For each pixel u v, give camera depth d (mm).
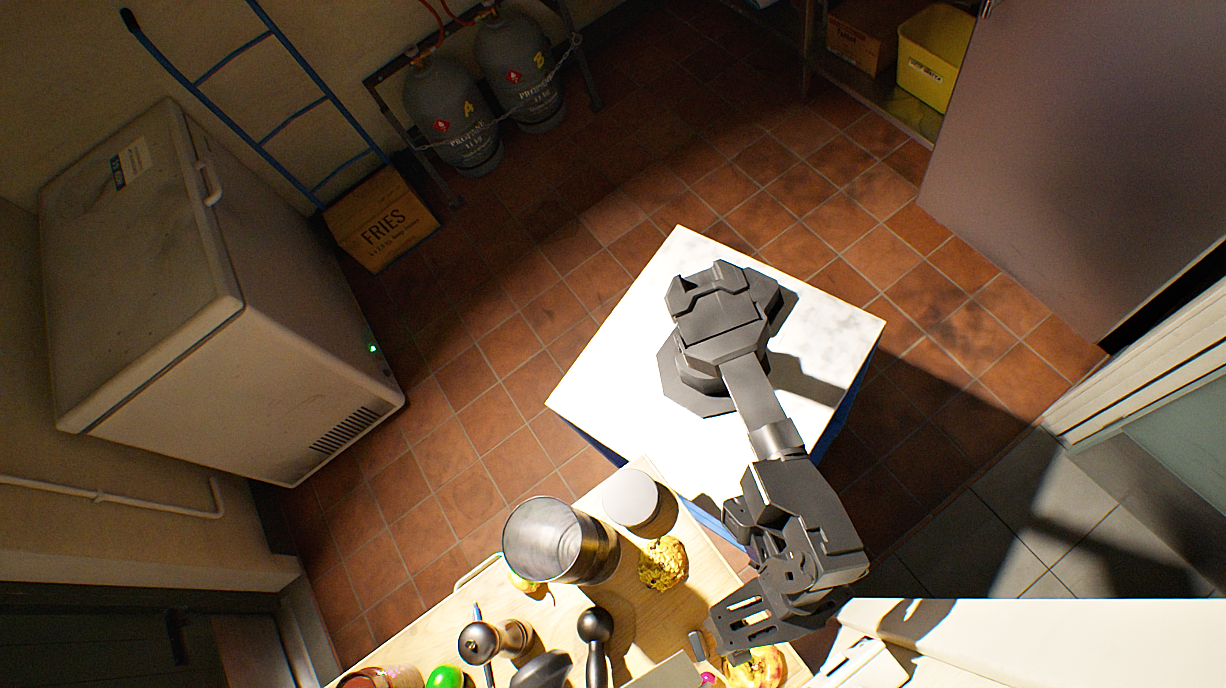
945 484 1615
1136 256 1243
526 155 2496
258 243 1727
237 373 1507
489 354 2121
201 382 1455
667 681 281
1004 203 1497
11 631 1145
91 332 1396
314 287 1941
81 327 1414
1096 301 1425
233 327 1399
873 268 1934
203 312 1328
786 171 2172
